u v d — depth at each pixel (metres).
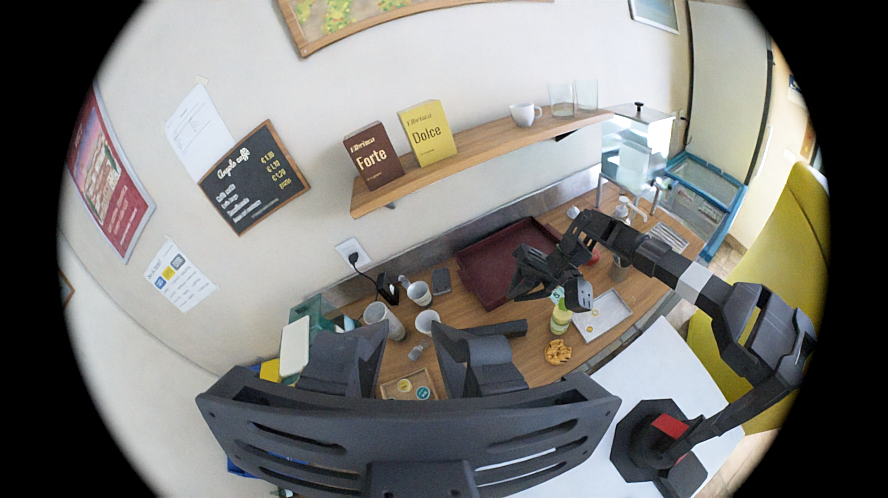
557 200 0.845
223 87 0.291
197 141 0.327
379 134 0.389
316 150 0.494
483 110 0.564
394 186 0.431
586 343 0.460
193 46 0.171
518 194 0.784
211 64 0.235
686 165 0.942
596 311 0.509
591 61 0.518
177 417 0.407
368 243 0.715
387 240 0.732
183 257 0.466
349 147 0.381
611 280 0.557
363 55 0.390
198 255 0.495
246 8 0.190
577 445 0.051
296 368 0.376
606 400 0.050
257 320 0.752
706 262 0.494
